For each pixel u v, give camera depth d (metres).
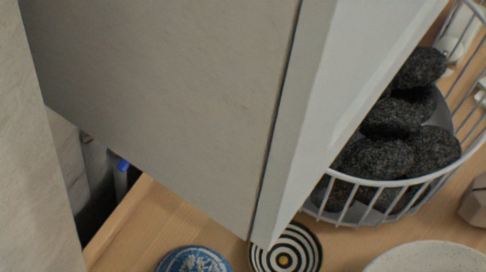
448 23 1.645
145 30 0.721
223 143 0.797
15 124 0.701
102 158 1.629
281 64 0.638
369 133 1.500
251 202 0.861
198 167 0.873
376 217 1.595
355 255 1.586
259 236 0.925
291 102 0.676
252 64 0.661
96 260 1.585
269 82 0.667
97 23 0.764
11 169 0.742
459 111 1.664
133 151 0.946
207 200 0.927
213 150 0.821
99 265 1.586
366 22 0.672
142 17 0.708
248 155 0.785
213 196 0.908
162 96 0.798
